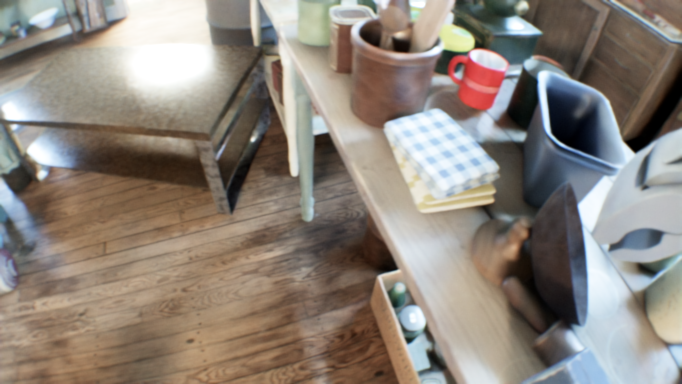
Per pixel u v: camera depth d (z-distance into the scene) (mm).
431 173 481
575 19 1759
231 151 1442
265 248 1343
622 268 447
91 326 1062
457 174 479
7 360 903
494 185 543
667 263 413
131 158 1392
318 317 1178
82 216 1370
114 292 1162
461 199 500
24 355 934
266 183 1555
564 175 446
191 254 1301
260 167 1616
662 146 225
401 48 619
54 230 1306
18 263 1174
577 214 438
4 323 993
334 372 1056
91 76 1329
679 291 337
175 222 1391
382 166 556
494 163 501
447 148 514
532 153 523
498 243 436
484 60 670
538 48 2120
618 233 262
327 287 1254
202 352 1062
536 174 474
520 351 371
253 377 1026
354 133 604
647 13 1316
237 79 1299
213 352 1067
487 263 429
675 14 1337
